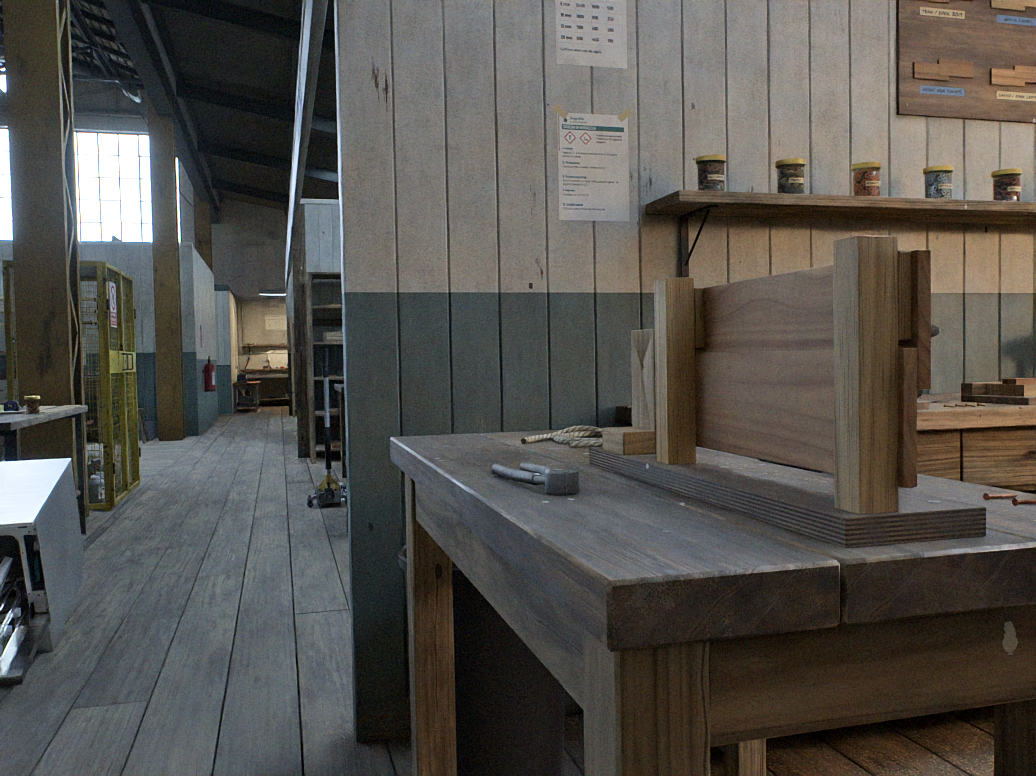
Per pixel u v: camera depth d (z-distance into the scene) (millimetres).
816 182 2665
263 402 21201
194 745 2357
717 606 560
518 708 1965
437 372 2378
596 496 871
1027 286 2883
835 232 2688
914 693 655
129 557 4686
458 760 1975
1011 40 2821
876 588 591
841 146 2684
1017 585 622
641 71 2505
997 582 617
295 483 7430
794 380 760
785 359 772
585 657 646
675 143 2540
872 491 629
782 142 2630
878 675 646
